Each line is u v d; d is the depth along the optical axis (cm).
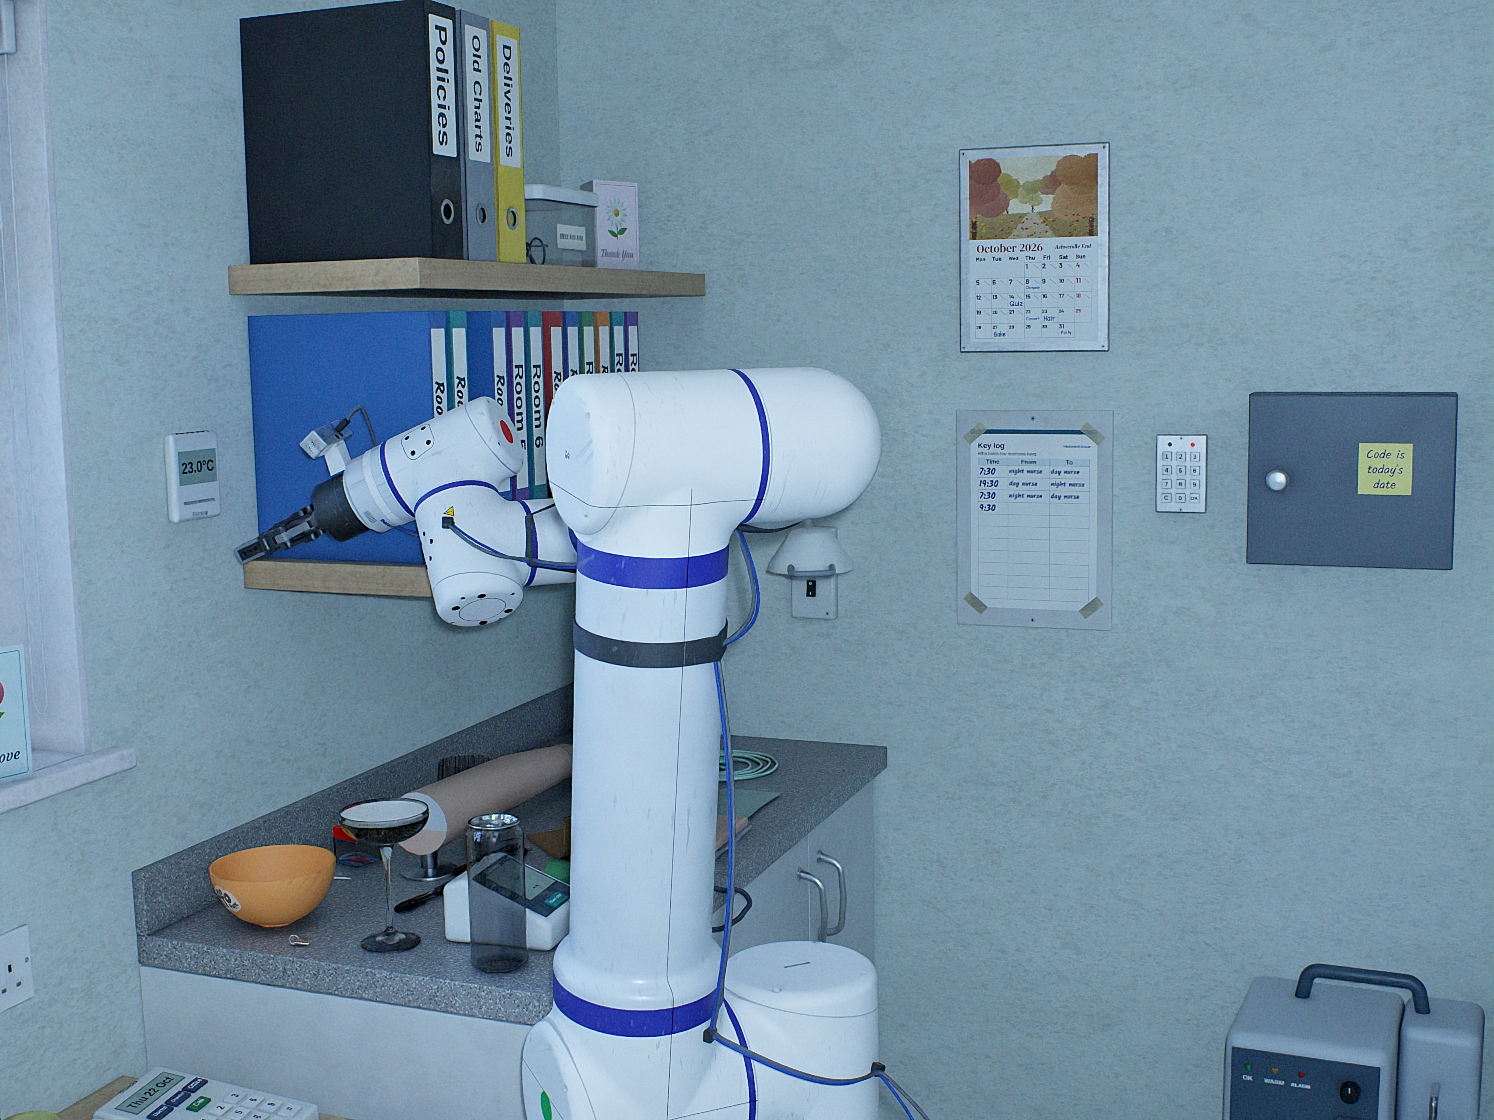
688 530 141.2
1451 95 252.1
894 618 293.9
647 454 137.8
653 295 281.6
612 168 302.3
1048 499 281.0
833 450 145.3
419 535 196.5
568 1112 151.4
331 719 245.5
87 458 198.1
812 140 288.6
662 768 146.0
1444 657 262.5
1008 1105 297.4
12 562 199.4
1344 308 261.5
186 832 216.4
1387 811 268.4
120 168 201.6
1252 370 267.6
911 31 280.2
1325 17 257.1
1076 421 277.8
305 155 219.3
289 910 206.6
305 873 218.0
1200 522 273.4
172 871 211.3
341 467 202.0
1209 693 276.2
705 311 299.4
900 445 289.7
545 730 303.2
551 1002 187.3
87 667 199.1
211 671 220.3
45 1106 193.9
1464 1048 246.3
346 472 200.1
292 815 234.3
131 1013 207.4
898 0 280.3
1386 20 254.1
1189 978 283.1
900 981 301.9
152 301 207.7
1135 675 280.2
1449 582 260.9
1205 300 268.8
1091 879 287.1
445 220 216.7
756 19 289.4
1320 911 274.0
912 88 281.4
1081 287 274.5
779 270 293.6
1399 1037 251.8
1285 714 272.3
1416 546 251.6
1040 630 285.0
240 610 225.5
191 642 216.4
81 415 197.0
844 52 284.7
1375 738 267.7
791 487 144.8
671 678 144.1
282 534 199.3
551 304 304.5
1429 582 261.9
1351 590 266.3
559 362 247.0
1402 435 250.4
